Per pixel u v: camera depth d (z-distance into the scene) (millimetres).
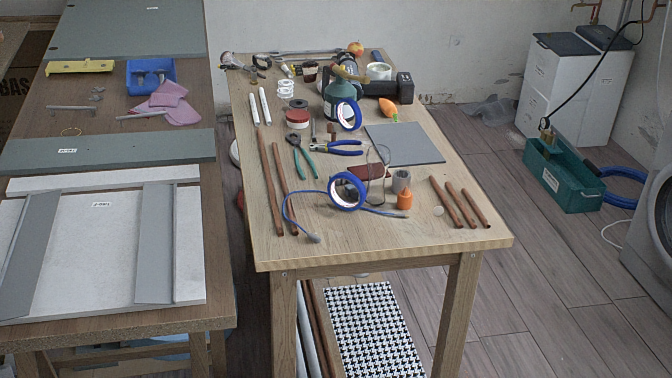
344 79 1936
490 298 2619
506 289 2667
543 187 3324
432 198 1652
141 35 2689
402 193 1590
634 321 2542
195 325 1391
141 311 1397
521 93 3768
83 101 2211
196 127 2089
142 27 2767
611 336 2470
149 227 1595
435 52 3895
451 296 1689
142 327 1365
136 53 2529
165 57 2539
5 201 1686
